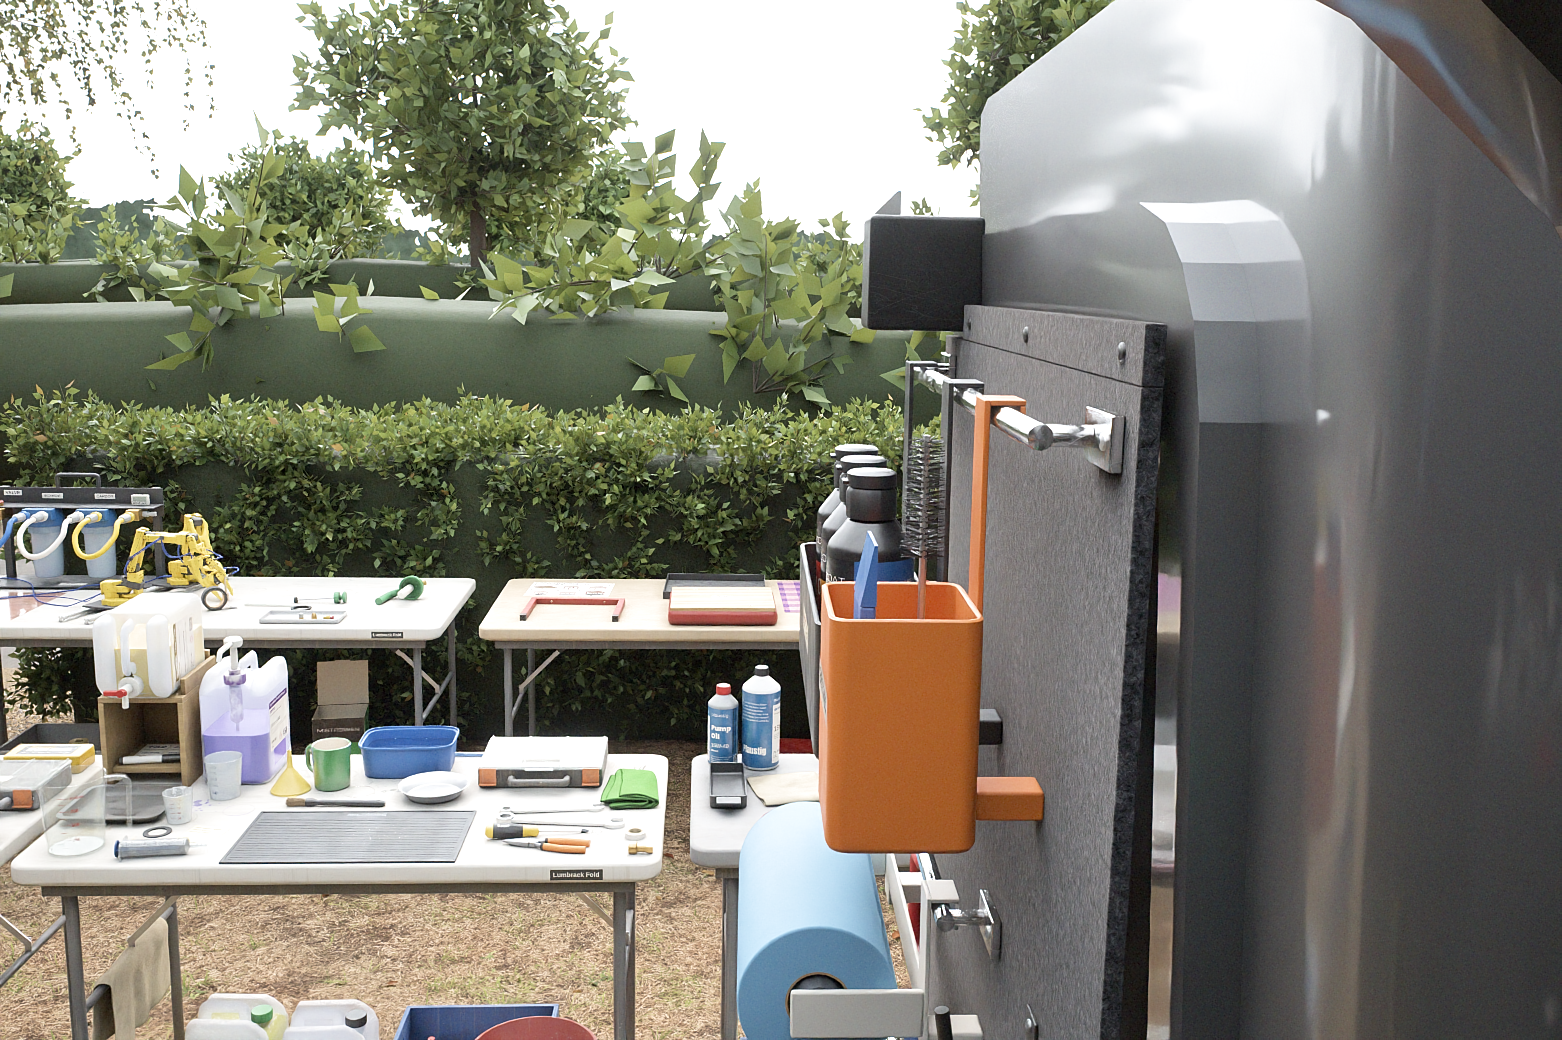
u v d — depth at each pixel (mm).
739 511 5252
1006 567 802
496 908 3985
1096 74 736
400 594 4499
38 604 4465
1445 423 395
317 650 5252
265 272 10823
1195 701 528
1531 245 375
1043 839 692
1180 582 538
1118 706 557
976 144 48862
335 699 4866
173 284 9939
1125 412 553
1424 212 394
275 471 5097
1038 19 48075
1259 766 522
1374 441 423
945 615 725
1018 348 776
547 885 2602
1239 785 534
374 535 5187
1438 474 399
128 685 2790
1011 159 979
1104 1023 578
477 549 5219
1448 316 391
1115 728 561
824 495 5142
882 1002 844
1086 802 607
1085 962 604
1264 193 501
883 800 656
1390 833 426
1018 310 780
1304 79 462
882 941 881
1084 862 609
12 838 2632
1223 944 545
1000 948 801
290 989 3510
